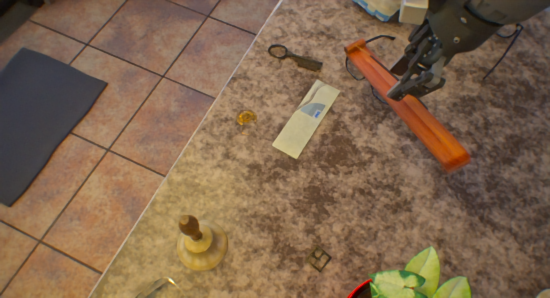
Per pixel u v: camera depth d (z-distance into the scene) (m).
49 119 1.712
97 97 1.773
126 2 2.045
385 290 0.397
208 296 0.583
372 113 0.741
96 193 1.579
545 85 0.789
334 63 0.790
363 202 0.660
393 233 0.639
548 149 0.723
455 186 0.681
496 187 0.684
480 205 0.668
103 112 1.746
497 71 0.800
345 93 0.758
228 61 1.905
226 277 0.597
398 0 0.765
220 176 0.670
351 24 0.839
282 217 0.643
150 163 1.647
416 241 0.635
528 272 0.621
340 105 0.745
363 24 0.840
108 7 2.024
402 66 0.559
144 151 1.671
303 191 0.664
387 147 0.710
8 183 1.574
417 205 0.662
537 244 0.642
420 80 0.460
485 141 0.724
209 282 0.592
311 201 0.657
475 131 0.733
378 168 0.690
